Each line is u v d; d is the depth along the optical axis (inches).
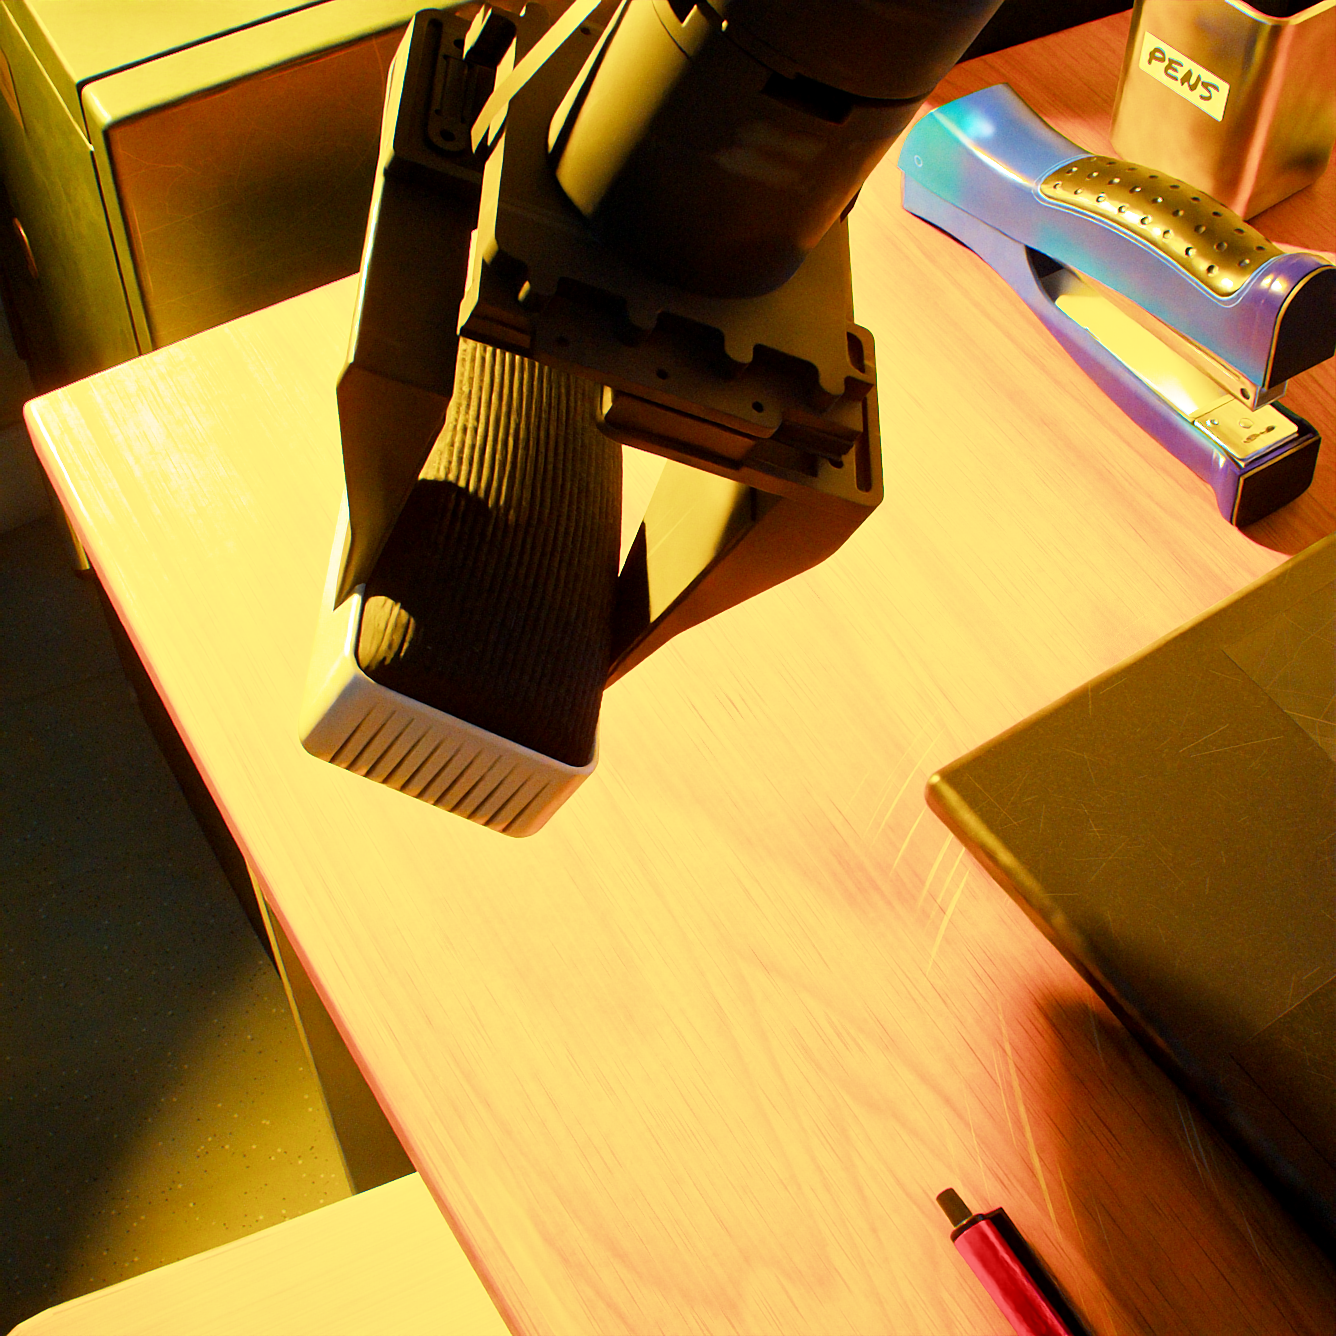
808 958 21.44
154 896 55.42
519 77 14.95
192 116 26.94
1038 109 30.44
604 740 23.12
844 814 22.55
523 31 15.85
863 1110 20.37
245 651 23.83
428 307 15.10
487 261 14.57
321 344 27.01
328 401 26.36
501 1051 20.72
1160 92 28.12
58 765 58.04
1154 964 20.70
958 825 21.93
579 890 21.91
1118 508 25.40
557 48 15.93
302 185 28.86
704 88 13.67
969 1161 20.03
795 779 22.83
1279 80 26.61
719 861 22.16
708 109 13.76
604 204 14.70
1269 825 21.76
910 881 22.03
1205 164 28.15
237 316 30.02
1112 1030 20.93
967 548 24.95
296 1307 30.13
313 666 16.90
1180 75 27.59
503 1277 19.23
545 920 21.68
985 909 21.83
